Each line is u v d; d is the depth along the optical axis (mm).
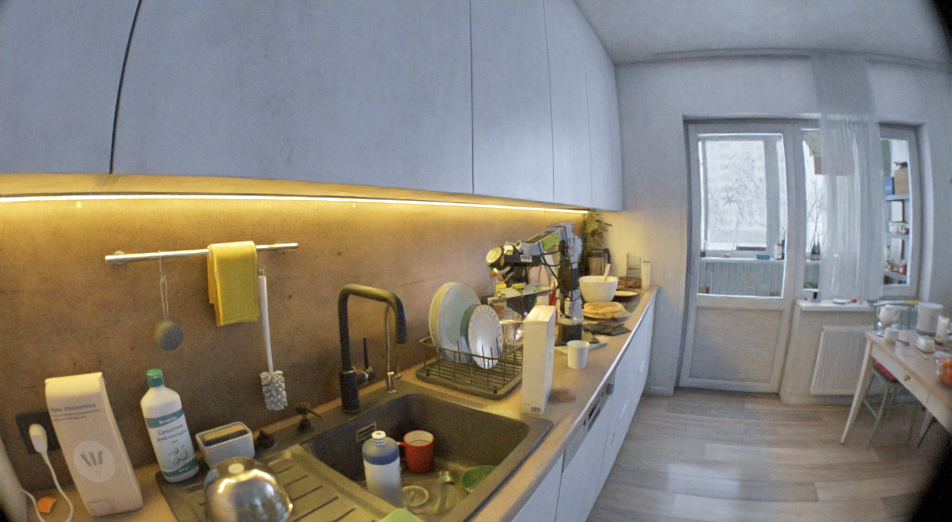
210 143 433
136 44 320
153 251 583
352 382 889
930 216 1304
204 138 424
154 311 581
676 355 2587
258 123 493
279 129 524
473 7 968
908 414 1202
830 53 1642
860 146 1776
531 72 1300
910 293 1504
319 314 935
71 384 356
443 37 857
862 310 1674
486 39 1030
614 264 2865
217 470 475
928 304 1005
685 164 2505
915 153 1420
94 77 281
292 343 863
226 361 712
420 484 870
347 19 612
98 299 481
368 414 899
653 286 2610
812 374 1935
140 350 548
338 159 624
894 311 1154
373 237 1094
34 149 228
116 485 368
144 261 566
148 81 345
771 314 2310
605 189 2266
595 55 2194
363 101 663
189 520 408
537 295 1162
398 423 988
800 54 1851
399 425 991
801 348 2006
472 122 976
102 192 472
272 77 503
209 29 404
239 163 473
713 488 1437
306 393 890
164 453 485
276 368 821
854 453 1198
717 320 2574
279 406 747
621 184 2753
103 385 424
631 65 2669
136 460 498
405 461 973
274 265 826
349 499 567
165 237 605
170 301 612
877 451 1091
